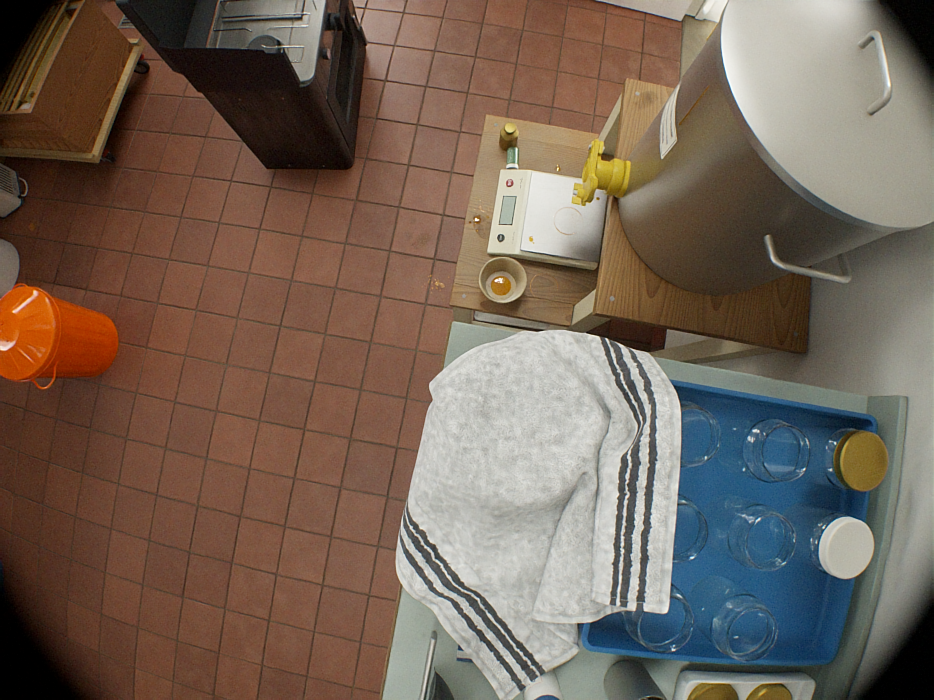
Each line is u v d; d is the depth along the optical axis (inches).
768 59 16.87
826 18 17.15
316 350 59.31
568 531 20.76
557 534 21.24
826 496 22.82
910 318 22.08
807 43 16.92
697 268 26.91
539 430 21.08
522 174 38.43
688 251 25.94
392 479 57.40
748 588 22.22
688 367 23.80
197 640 54.47
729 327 30.47
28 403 58.04
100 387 58.45
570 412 20.89
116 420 57.94
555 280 38.45
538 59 64.76
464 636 21.63
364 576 55.85
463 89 64.05
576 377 21.89
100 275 60.40
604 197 37.70
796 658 20.46
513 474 20.51
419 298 60.24
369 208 61.72
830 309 28.77
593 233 37.31
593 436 20.61
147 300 60.01
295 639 54.74
